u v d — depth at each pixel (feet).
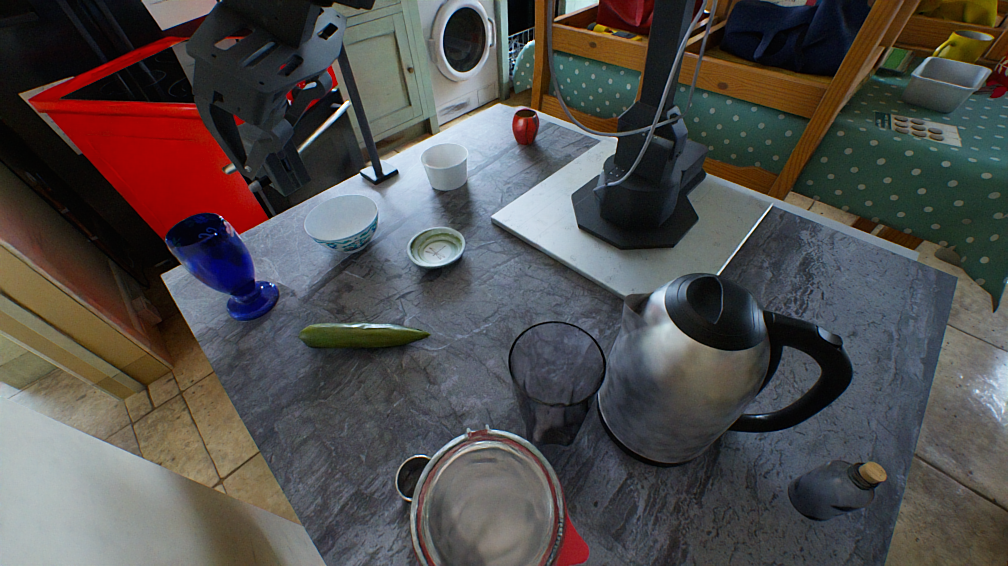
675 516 1.243
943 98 2.737
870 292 1.801
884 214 2.787
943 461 3.474
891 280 1.843
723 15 3.673
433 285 1.972
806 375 1.542
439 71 7.607
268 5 0.754
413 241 2.102
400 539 1.239
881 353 1.588
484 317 1.820
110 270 5.044
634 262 1.952
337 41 0.926
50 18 3.618
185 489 1.575
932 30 3.396
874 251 1.975
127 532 1.125
